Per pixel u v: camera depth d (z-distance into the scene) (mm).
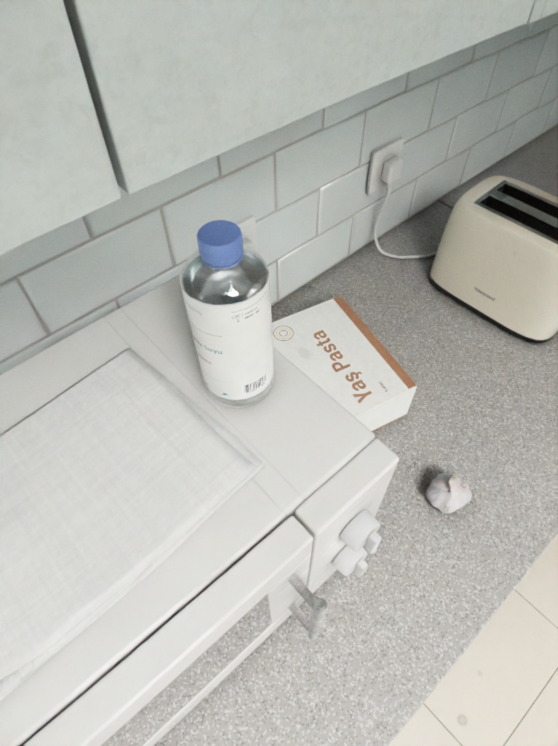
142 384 497
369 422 740
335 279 989
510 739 1245
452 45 309
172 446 454
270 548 403
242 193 713
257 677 574
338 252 993
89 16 164
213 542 405
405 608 618
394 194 1002
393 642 594
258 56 219
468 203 821
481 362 855
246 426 472
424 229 1084
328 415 478
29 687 342
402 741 1250
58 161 188
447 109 940
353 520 471
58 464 445
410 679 570
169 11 181
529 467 733
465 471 731
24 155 178
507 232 780
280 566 395
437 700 1304
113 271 641
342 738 536
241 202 722
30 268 559
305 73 244
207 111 220
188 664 383
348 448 456
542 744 1236
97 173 202
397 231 1080
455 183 1162
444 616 611
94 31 168
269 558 398
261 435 466
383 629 604
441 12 283
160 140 213
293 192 786
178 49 193
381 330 904
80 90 177
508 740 1244
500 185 852
